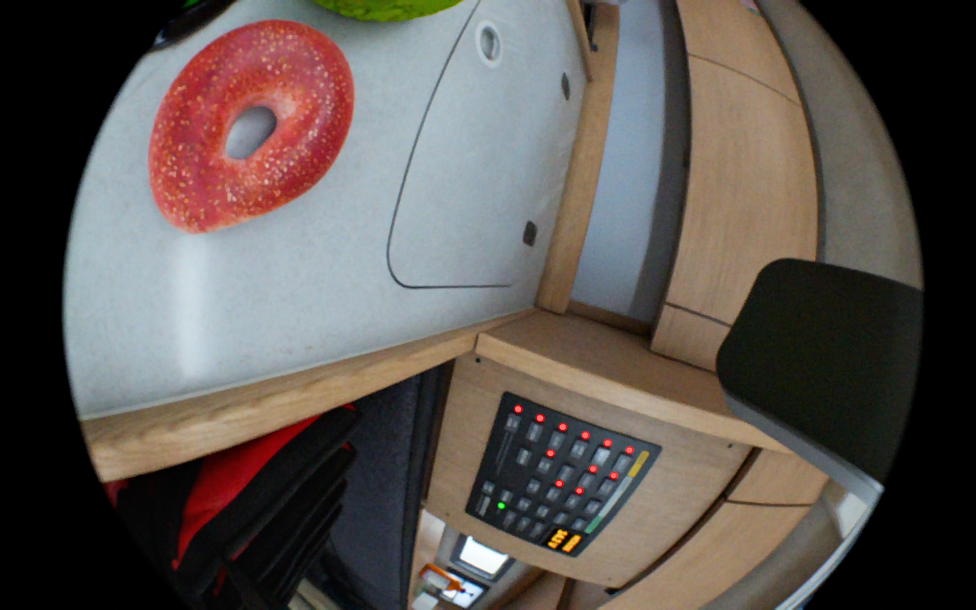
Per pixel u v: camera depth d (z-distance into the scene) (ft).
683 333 1.264
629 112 1.712
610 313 1.949
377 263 0.519
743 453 0.610
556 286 1.800
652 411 0.707
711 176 1.098
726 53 0.778
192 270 0.185
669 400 0.687
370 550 1.337
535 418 0.954
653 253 1.792
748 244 1.042
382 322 0.585
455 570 3.077
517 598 2.460
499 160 0.827
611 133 1.811
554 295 1.811
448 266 0.768
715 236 1.138
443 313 0.822
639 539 0.783
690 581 0.575
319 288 0.406
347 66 0.220
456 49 0.444
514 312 1.480
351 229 0.432
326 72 0.194
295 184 0.249
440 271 0.740
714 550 0.556
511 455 1.007
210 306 0.223
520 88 0.769
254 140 0.208
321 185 0.343
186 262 0.174
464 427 1.102
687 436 0.724
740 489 0.555
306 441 0.333
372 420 1.040
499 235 1.017
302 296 0.376
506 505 1.038
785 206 0.869
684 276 1.244
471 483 1.118
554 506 0.941
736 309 1.110
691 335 1.243
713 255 1.155
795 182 0.788
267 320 0.321
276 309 0.334
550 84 0.982
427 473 1.325
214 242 0.209
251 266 0.276
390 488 1.085
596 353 1.070
